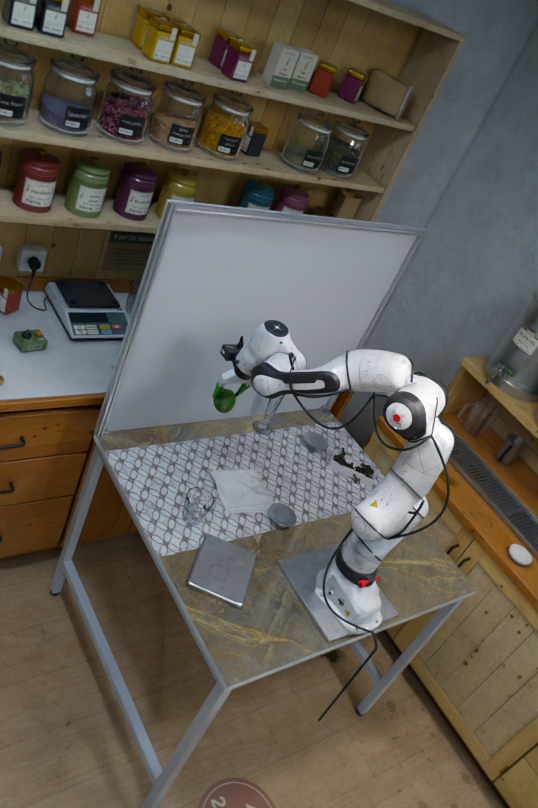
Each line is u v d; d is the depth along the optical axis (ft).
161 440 7.679
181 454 7.619
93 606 8.912
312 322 7.993
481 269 10.686
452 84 9.709
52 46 6.143
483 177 10.556
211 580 6.396
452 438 5.770
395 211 10.861
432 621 8.008
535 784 8.211
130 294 9.223
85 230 8.284
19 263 8.011
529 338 9.019
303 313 7.806
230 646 5.998
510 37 9.668
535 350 9.012
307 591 6.719
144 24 6.789
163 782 6.754
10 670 7.913
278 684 9.014
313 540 7.343
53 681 7.994
